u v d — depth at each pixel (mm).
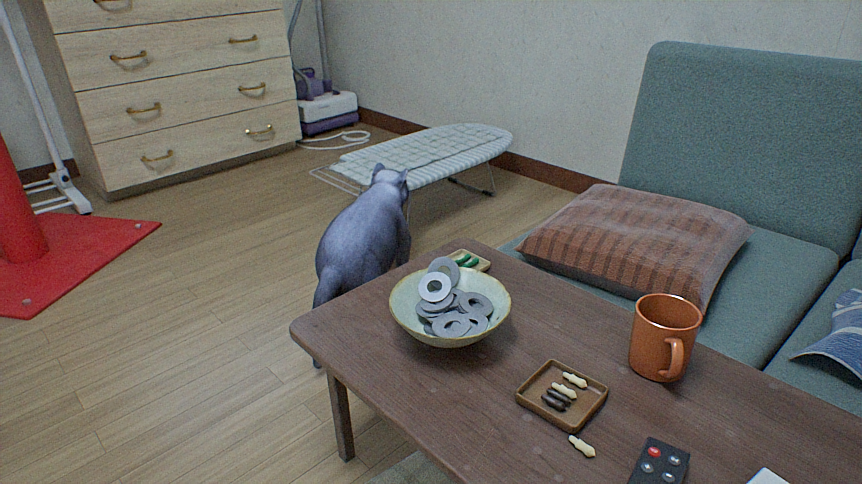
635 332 740
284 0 2616
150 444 1049
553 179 2051
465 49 2152
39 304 1446
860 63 1182
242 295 1481
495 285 849
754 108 1321
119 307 1447
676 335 698
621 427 677
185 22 1946
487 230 1768
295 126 2387
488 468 630
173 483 973
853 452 637
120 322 1389
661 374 725
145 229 1808
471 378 758
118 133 1919
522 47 1954
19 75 2028
